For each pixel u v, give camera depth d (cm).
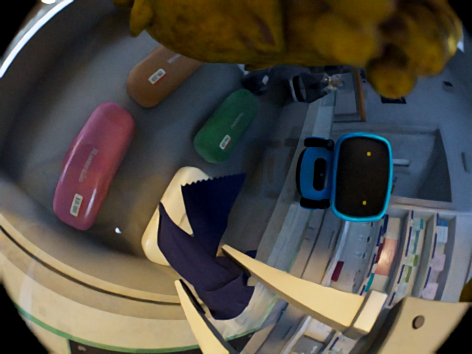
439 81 93.7
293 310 86.6
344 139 17.8
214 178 12.4
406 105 137.0
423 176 214.1
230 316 11.2
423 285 41.7
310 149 21.3
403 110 138.7
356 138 17.1
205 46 5.8
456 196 55.4
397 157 177.0
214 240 12.0
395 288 58.8
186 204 10.4
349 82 165.6
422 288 40.9
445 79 82.1
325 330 78.6
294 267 107.7
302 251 111.6
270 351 70.5
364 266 100.8
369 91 190.8
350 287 97.7
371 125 168.5
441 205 68.4
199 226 11.0
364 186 16.6
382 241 101.5
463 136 56.3
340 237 98.7
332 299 5.6
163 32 5.3
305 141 22.8
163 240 8.1
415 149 141.1
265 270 9.0
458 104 62.5
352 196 17.4
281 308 72.3
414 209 78.1
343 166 18.1
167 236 8.1
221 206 13.1
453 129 71.6
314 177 19.2
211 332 5.7
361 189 16.8
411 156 155.5
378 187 15.6
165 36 5.7
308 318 80.5
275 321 70.7
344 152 18.0
